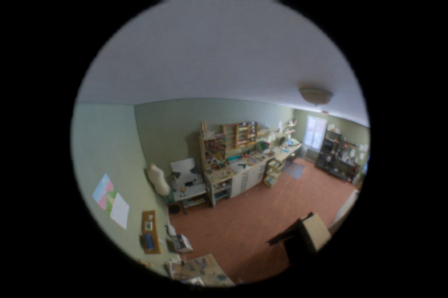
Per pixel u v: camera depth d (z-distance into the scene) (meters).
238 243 1.062
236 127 2.245
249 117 2.439
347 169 1.457
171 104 1.494
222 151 1.935
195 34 0.136
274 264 0.435
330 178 1.930
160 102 1.387
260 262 0.575
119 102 0.638
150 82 0.425
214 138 1.841
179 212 1.729
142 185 1.036
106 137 0.462
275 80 0.484
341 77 0.116
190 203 1.871
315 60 0.138
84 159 0.165
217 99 1.881
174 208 1.777
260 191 2.349
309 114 3.159
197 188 1.713
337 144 2.028
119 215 0.312
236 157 2.399
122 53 0.097
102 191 0.257
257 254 0.761
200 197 2.056
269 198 2.057
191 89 0.858
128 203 0.529
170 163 1.751
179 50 0.198
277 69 0.318
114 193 0.389
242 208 1.890
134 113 1.193
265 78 0.482
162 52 0.183
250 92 1.079
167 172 1.791
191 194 1.558
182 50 0.201
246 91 1.028
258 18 0.074
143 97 0.800
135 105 1.171
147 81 0.394
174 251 0.738
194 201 1.863
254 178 2.373
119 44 0.060
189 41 0.162
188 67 0.343
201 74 0.458
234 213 1.773
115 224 0.208
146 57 0.177
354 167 1.030
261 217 1.571
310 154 3.352
